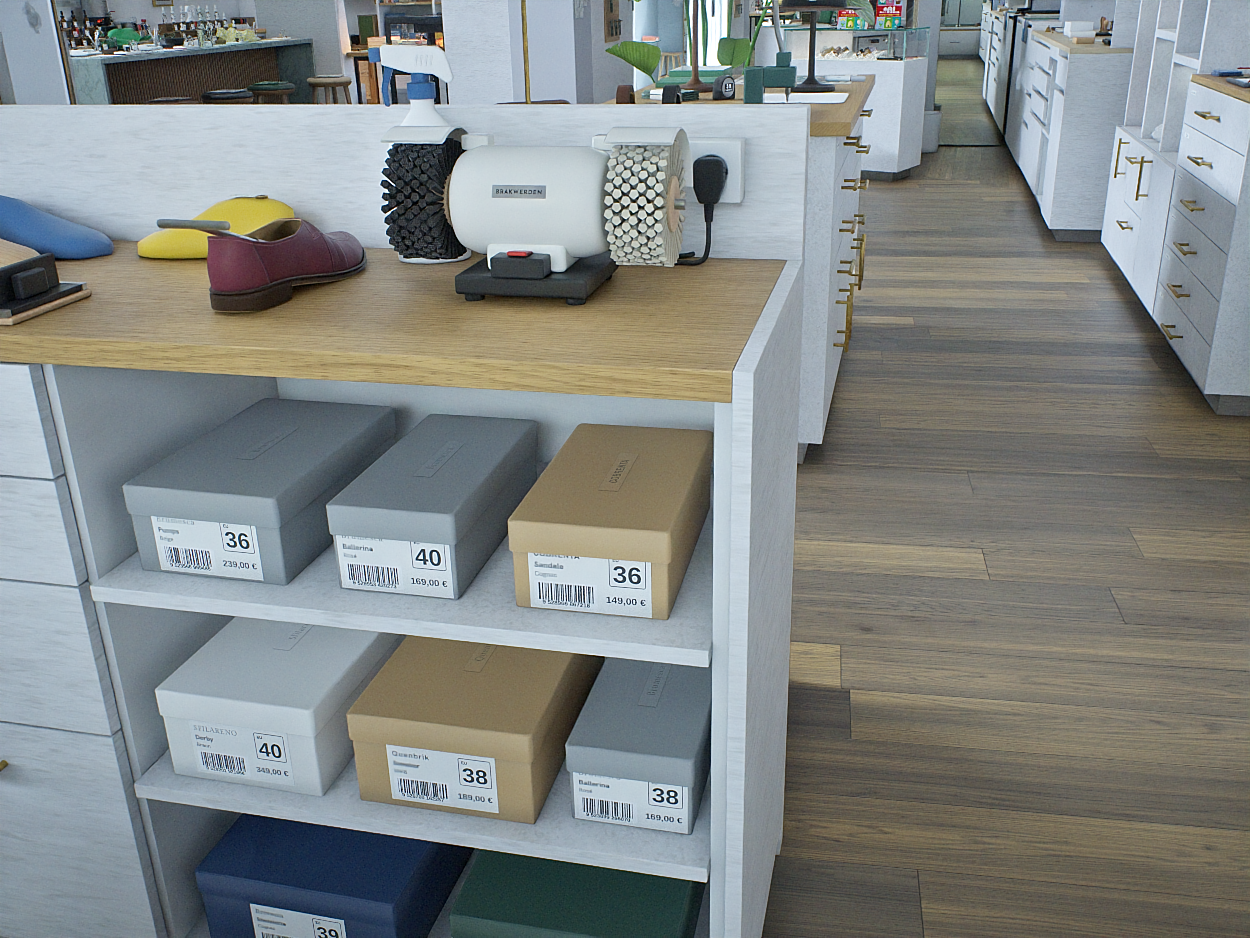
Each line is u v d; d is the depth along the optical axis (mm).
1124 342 4249
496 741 1285
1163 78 4797
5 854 1507
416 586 1260
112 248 1566
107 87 6794
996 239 5973
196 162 1579
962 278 5211
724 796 1231
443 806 1343
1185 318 3793
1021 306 4746
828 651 2332
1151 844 1795
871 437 3421
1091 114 5602
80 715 1380
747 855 1277
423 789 1340
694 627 1191
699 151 1377
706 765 1375
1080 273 5250
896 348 4242
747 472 1062
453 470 1327
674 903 1404
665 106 1417
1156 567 2632
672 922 1376
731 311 1218
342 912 1435
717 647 1164
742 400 1037
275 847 1512
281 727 1347
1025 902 1688
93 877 1484
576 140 1447
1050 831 1827
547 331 1162
